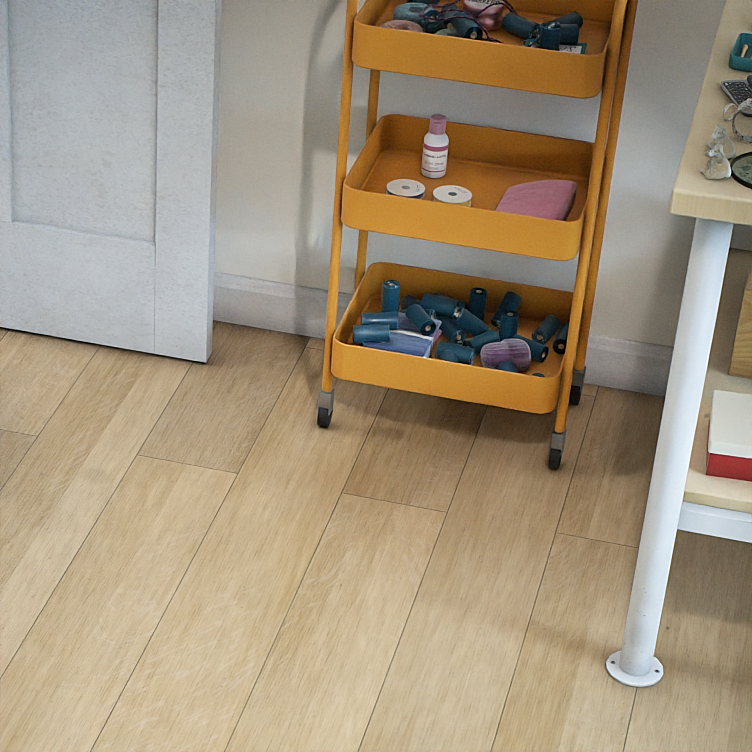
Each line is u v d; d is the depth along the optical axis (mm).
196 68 3766
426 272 4023
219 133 4043
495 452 3885
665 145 3798
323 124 3969
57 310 4138
